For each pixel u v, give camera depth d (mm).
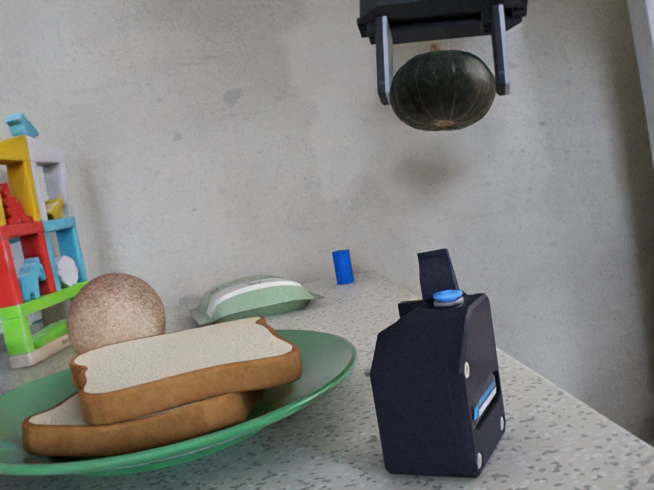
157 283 750
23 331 518
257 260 759
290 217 759
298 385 312
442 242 778
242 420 274
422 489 207
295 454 255
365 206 766
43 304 555
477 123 771
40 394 350
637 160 794
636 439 212
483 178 777
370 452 245
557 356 803
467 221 779
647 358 815
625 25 780
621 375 813
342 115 756
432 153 769
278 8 740
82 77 724
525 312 794
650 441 825
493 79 444
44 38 716
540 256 791
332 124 755
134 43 727
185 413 258
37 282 554
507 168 779
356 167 762
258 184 752
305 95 750
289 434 278
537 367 801
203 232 750
